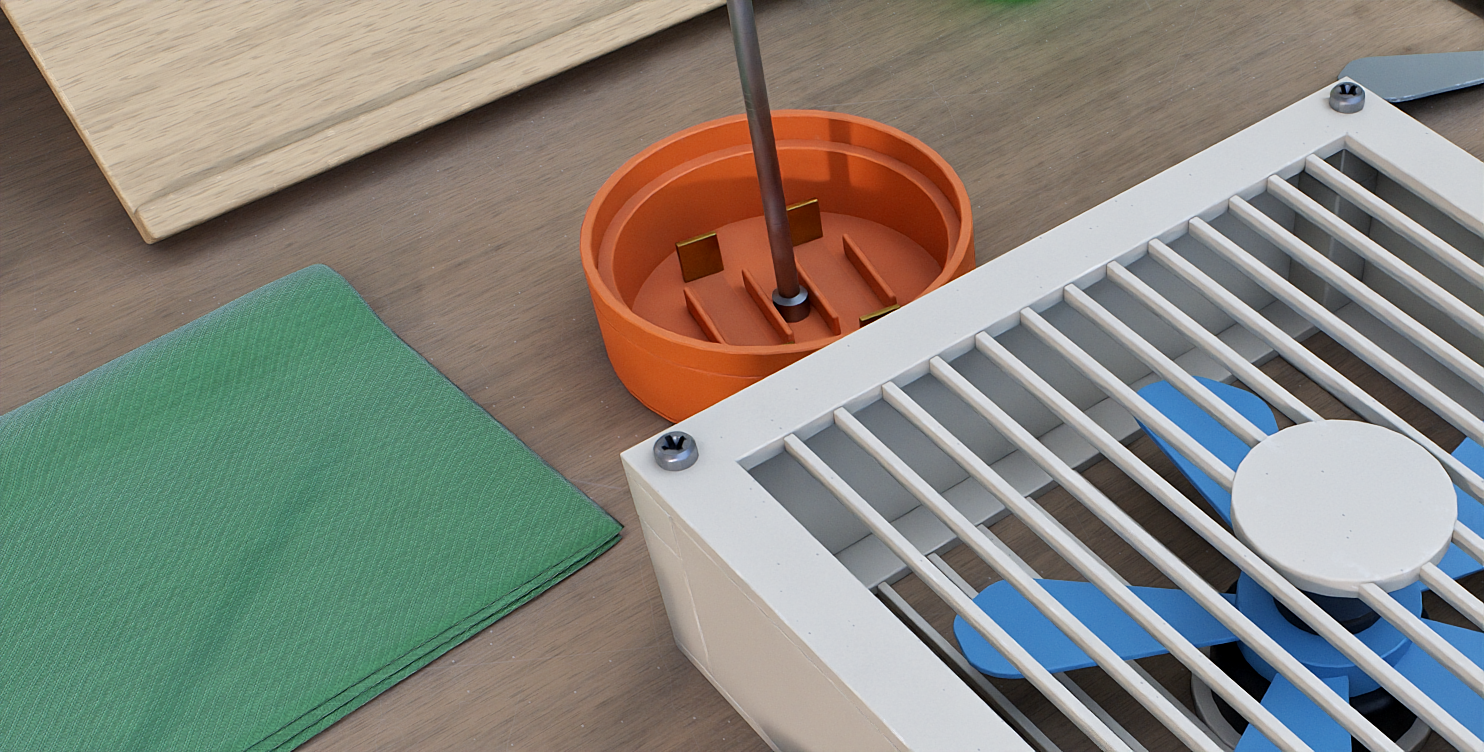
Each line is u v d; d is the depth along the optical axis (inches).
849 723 14.41
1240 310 16.64
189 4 20.38
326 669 16.96
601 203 19.34
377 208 21.35
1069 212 21.48
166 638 17.15
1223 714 16.77
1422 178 17.80
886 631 14.25
